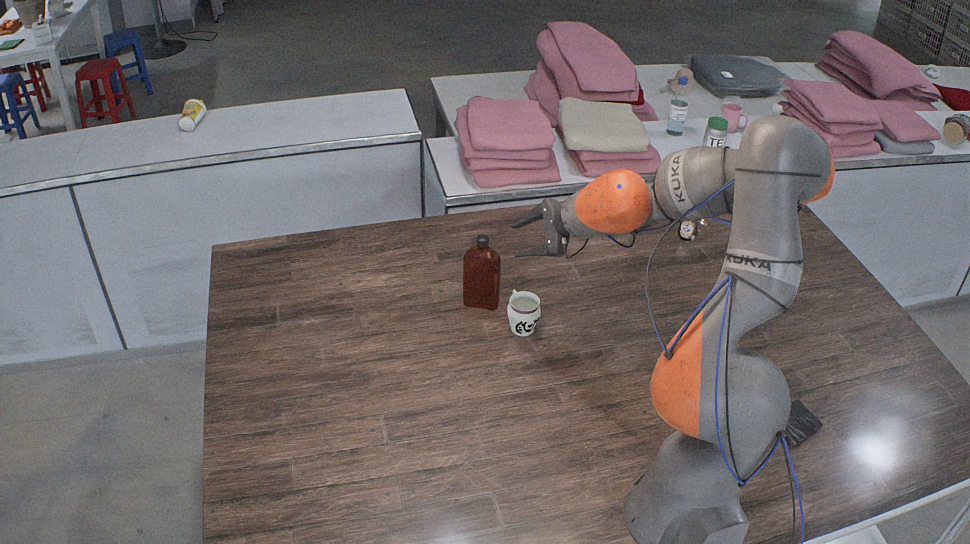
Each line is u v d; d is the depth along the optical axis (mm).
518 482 1518
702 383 1167
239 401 1670
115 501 2433
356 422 1635
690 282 2045
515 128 2315
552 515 1455
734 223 1223
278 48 5717
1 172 2476
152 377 2918
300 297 1964
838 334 1883
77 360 2937
